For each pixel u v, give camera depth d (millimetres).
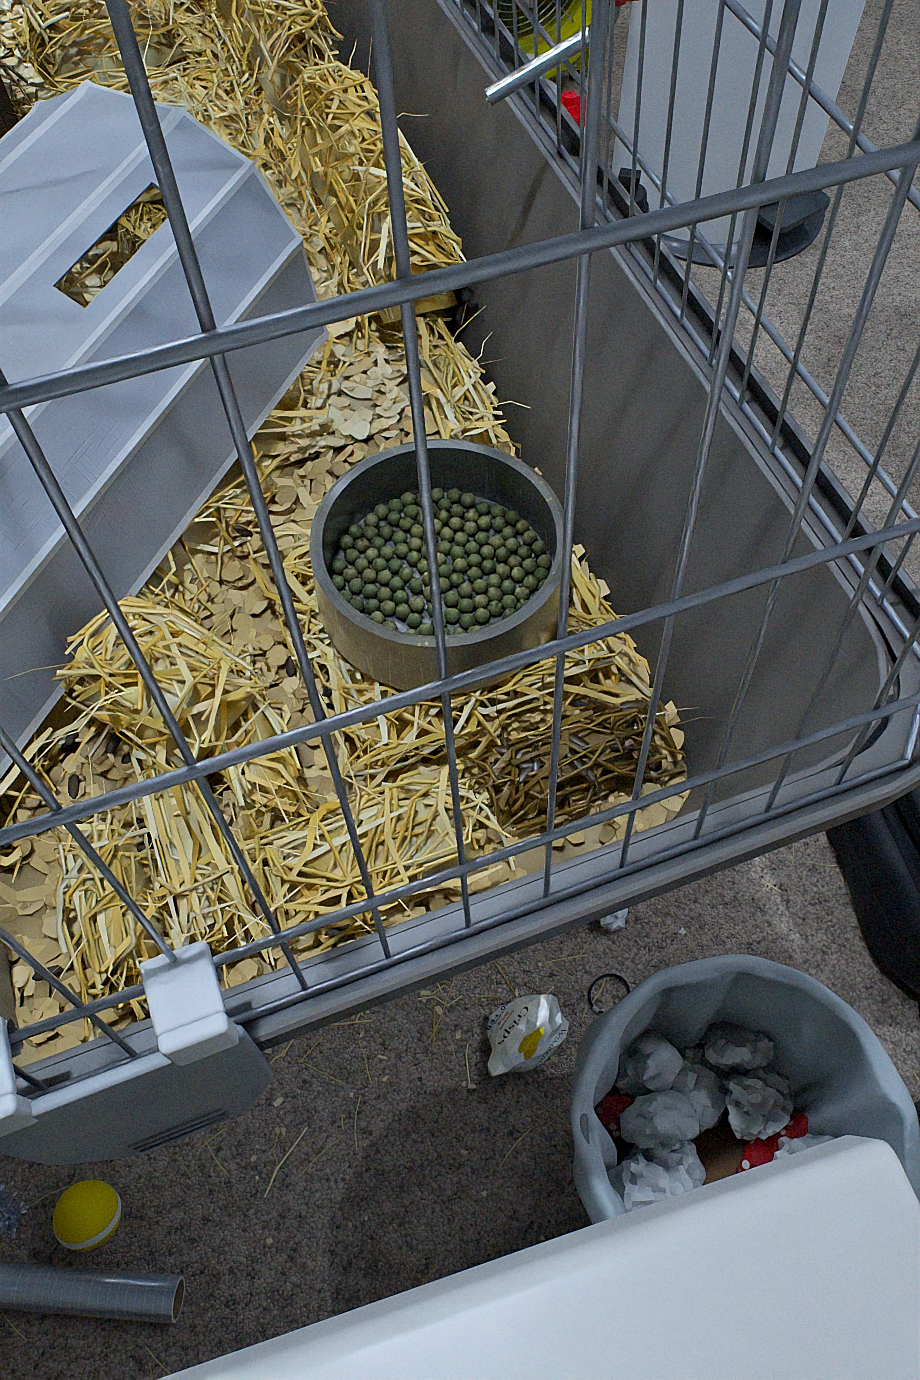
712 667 503
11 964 487
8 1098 268
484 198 619
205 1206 1082
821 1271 244
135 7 753
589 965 1200
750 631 472
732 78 1539
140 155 531
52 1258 1060
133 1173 1098
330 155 667
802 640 442
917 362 330
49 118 546
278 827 486
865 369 1659
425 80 660
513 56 592
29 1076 310
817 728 423
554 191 549
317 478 630
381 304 145
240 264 557
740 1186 257
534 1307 241
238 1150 1108
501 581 534
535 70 489
